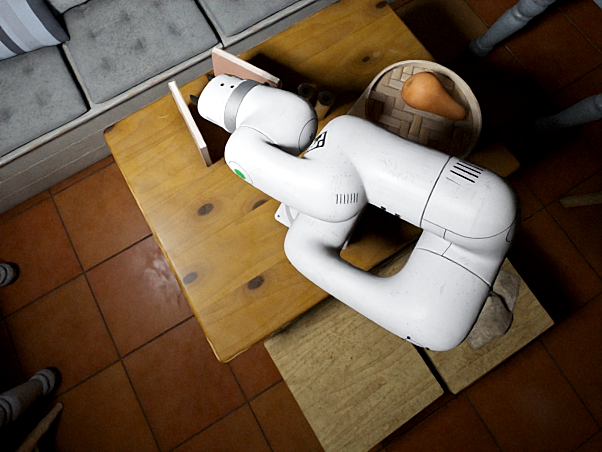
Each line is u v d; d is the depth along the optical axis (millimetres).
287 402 1399
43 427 1288
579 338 1423
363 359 1041
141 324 1494
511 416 1360
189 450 1366
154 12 1296
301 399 1019
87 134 1406
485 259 407
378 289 448
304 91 827
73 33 1291
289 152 482
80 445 1382
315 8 1477
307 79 956
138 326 1492
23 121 1203
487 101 1708
